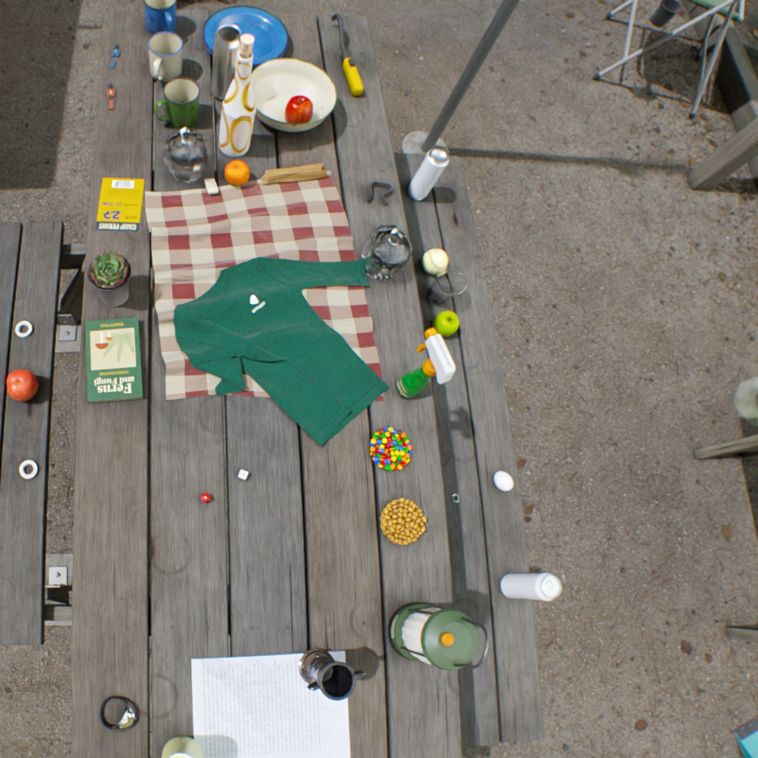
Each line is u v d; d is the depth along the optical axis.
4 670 1.655
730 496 1.823
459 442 1.391
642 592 1.739
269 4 2.310
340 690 0.857
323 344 1.098
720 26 2.251
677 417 1.889
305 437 1.064
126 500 1.031
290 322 1.111
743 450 1.689
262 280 1.135
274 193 1.189
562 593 1.736
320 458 1.055
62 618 1.313
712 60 1.985
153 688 0.956
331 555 1.014
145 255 1.147
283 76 1.235
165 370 1.089
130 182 1.189
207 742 0.935
